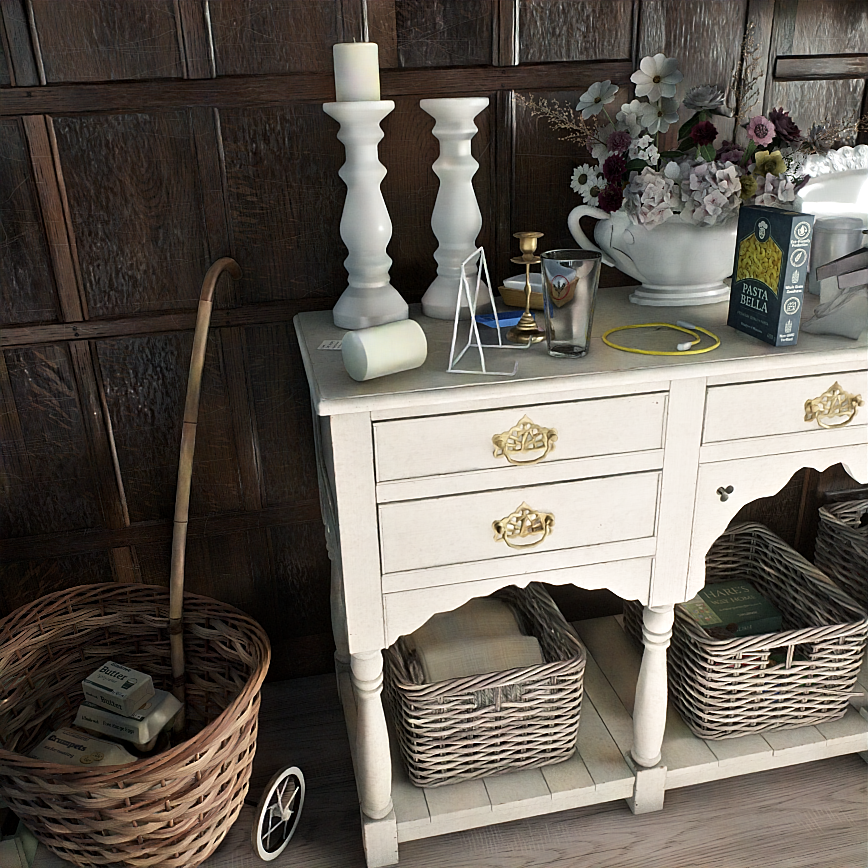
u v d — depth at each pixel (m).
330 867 1.442
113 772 1.110
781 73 1.626
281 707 1.827
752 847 1.452
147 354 1.586
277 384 1.658
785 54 1.626
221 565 1.783
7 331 1.506
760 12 1.573
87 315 1.529
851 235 1.469
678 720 1.623
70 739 1.366
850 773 1.600
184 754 1.130
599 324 1.392
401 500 1.188
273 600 1.835
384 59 1.479
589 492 1.244
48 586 1.719
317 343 1.339
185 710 1.501
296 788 1.506
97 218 1.478
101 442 1.618
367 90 1.292
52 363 1.554
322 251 1.583
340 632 1.759
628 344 1.277
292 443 1.712
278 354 1.636
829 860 1.423
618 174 1.396
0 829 1.415
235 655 1.423
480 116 1.548
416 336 1.156
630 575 1.319
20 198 1.440
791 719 1.583
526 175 1.608
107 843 1.214
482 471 1.189
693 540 1.315
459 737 1.448
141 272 1.528
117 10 1.366
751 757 1.538
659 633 1.384
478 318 1.403
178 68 1.417
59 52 1.372
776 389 1.245
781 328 1.229
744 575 1.913
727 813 1.522
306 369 1.235
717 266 1.453
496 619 1.659
